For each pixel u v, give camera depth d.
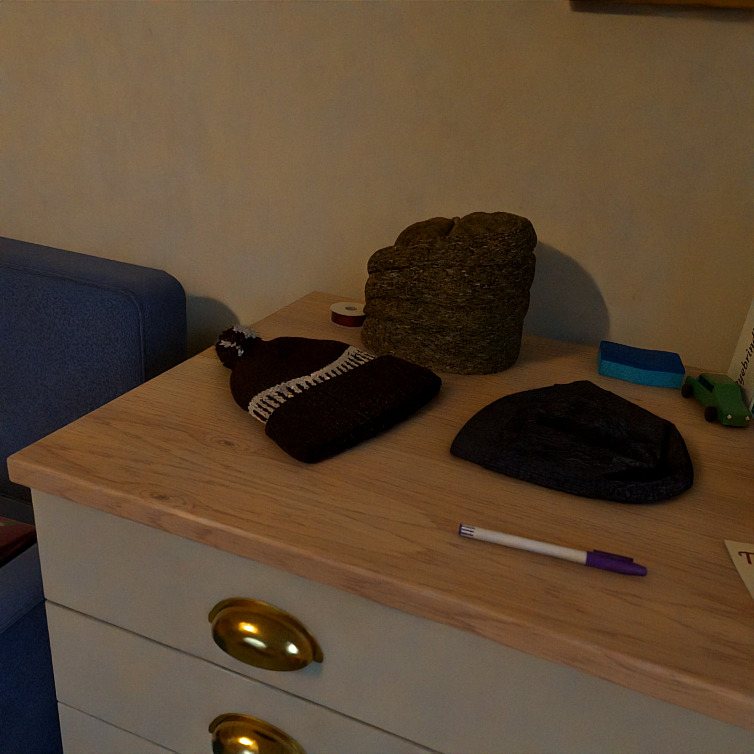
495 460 0.598
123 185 1.159
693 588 0.484
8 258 1.052
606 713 0.448
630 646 0.425
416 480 0.580
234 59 1.012
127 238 1.195
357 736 0.540
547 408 0.700
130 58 1.070
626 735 0.448
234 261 1.136
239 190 1.086
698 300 0.907
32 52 1.128
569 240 0.937
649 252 0.907
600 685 0.442
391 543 0.496
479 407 0.729
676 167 0.861
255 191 1.076
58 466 0.548
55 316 1.030
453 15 0.888
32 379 1.099
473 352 0.800
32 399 1.112
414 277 0.780
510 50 0.879
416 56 0.921
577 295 0.959
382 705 0.518
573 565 0.494
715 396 0.752
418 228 0.839
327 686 0.532
